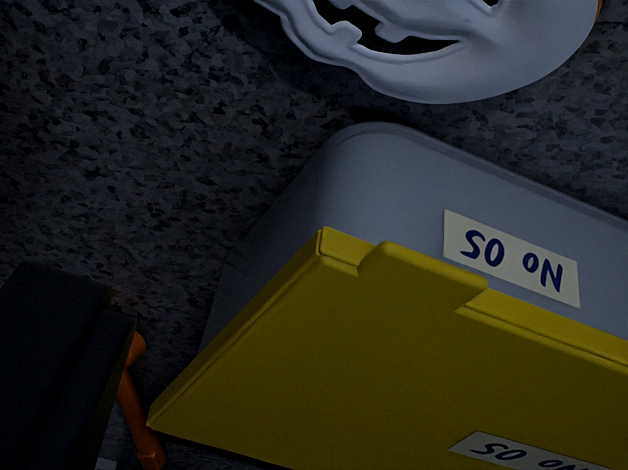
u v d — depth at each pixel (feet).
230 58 0.853
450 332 0.788
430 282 0.727
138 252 1.142
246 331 0.832
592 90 0.840
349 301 0.764
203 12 0.811
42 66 0.888
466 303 0.752
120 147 0.977
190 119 0.929
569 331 0.798
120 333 0.168
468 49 0.773
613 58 0.806
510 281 0.826
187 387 0.946
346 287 0.747
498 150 0.919
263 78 0.870
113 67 0.879
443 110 0.880
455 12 0.737
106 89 0.905
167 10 0.813
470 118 0.886
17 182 1.048
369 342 0.818
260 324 0.813
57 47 0.865
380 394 0.901
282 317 0.797
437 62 0.789
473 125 0.893
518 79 0.790
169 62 0.866
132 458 1.727
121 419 1.580
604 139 0.891
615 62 0.810
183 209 1.057
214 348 0.889
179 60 0.862
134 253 1.145
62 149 0.990
